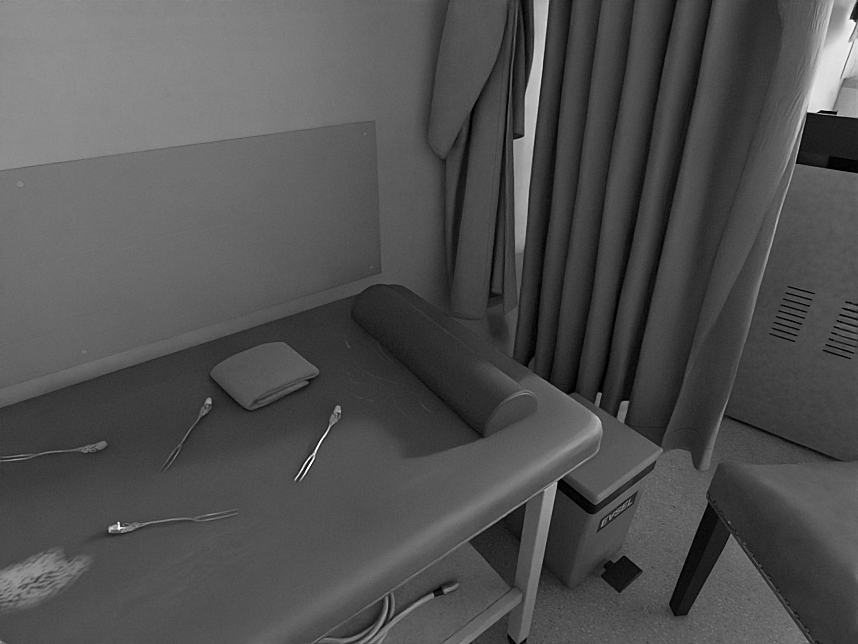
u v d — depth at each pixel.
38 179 0.877
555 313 1.534
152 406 0.906
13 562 0.654
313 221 1.214
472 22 1.104
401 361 1.015
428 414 0.896
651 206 1.172
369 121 1.194
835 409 1.583
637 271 1.259
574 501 1.141
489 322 1.759
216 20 0.937
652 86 1.112
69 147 0.886
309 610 0.612
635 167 1.194
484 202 1.311
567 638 1.186
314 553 0.670
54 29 0.813
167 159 0.980
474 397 0.868
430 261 1.487
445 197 1.423
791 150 0.963
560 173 1.334
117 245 0.990
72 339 1.011
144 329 1.085
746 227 1.045
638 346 1.504
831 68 2.524
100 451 0.815
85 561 0.656
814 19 0.858
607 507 1.155
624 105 1.134
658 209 1.176
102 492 0.748
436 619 1.021
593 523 1.147
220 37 0.952
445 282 1.557
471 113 1.293
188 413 0.892
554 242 1.426
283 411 0.899
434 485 0.766
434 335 0.995
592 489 1.098
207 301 1.141
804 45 0.875
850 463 1.005
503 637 1.187
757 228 1.034
